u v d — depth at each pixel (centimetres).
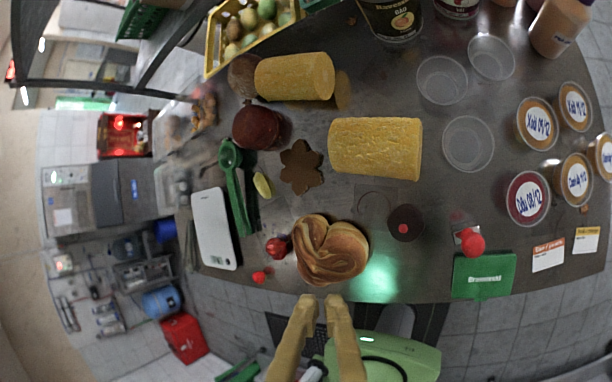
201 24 82.3
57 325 96.5
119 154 199.6
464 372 90.6
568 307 56.0
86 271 155.9
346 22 33.4
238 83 40.7
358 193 36.7
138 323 201.4
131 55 247.5
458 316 95.0
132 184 178.8
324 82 33.3
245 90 41.4
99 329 147.8
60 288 117.0
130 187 176.5
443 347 99.0
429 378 43.9
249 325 181.3
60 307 106.6
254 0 67.6
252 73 37.7
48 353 66.6
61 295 115.5
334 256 34.5
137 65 47.6
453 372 94.6
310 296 18.7
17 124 71.8
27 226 90.5
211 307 212.4
